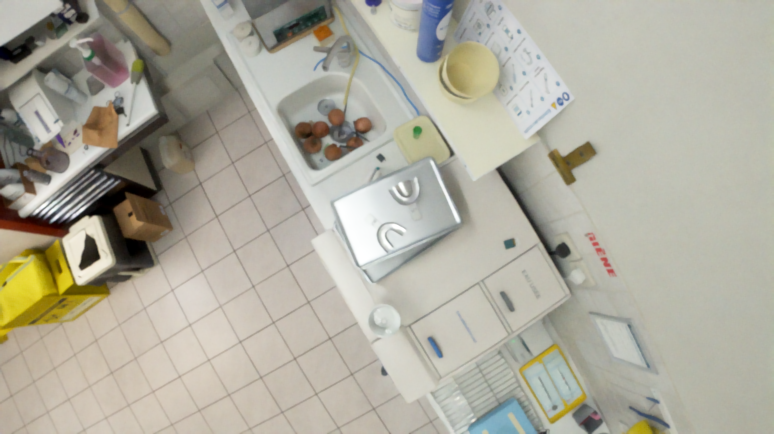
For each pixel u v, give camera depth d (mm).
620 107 589
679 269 638
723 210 474
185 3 1756
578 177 833
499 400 1486
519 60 766
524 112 836
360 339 2363
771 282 435
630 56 504
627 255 796
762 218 410
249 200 2468
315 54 1653
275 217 2454
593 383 1387
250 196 2472
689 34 386
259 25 1452
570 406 1475
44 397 2293
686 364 735
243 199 2470
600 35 537
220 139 2520
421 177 1027
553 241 1120
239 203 2466
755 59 327
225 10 1629
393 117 1615
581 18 552
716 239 512
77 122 1640
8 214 1515
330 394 2321
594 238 885
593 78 612
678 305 686
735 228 464
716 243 516
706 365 662
